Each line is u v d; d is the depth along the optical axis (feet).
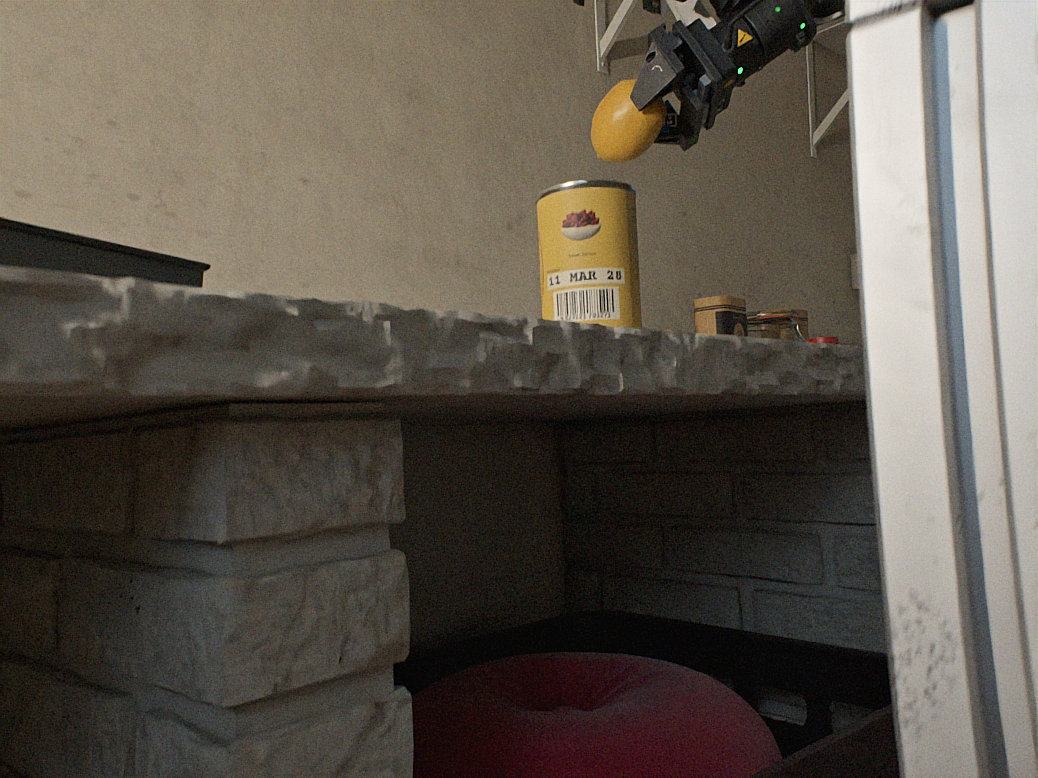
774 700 3.503
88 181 2.865
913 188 0.609
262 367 1.248
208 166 3.152
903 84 0.615
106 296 1.105
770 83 6.138
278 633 1.339
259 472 1.335
